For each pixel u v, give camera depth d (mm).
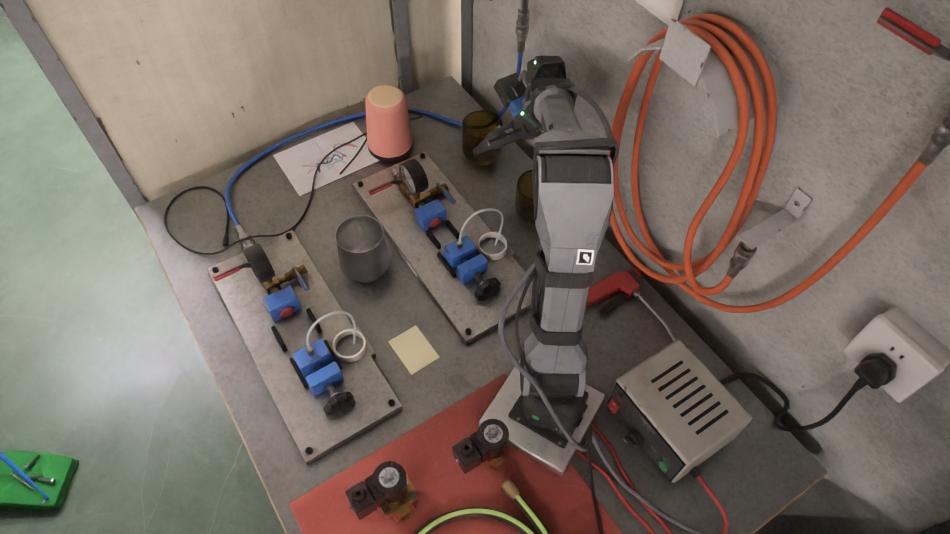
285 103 1339
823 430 991
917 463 863
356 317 1108
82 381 1899
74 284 2086
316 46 1284
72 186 2317
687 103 925
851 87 705
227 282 1128
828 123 748
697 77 737
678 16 863
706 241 1026
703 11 828
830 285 853
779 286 933
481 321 1089
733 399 933
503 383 1040
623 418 983
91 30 1033
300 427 983
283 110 1348
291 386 1020
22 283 2086
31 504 1671
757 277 963
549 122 822
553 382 870
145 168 1263
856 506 1005
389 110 1213
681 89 923
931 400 799
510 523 910
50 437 1804
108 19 1035
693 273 980
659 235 1125
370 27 1323
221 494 1722
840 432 961
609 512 932
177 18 1094
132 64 1107
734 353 1094
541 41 1165
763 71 754
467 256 1143
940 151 622
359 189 1249
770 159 843
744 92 741
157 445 1794
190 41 1135
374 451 979
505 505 934
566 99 911
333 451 978
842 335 874
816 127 764
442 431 995
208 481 1741
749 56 760
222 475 1750
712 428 908
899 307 777
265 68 1255
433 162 1291
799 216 840
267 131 1364
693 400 931
